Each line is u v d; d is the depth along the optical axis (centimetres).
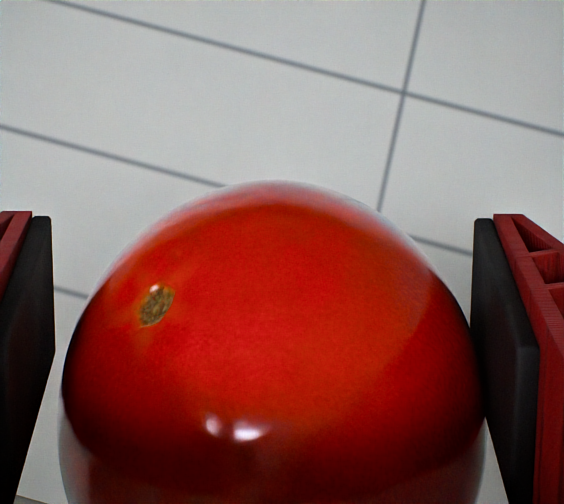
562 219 28.4
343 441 15.1
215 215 16.1
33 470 27.4
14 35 29.3
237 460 15.0
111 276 16.5
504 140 28.8
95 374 15.9
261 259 15.6
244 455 15.0
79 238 28.4
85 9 29.4
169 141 28.8
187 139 28.8
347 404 15.1
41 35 29.3
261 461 15.0
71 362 16.4
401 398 15.4
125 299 16.1
